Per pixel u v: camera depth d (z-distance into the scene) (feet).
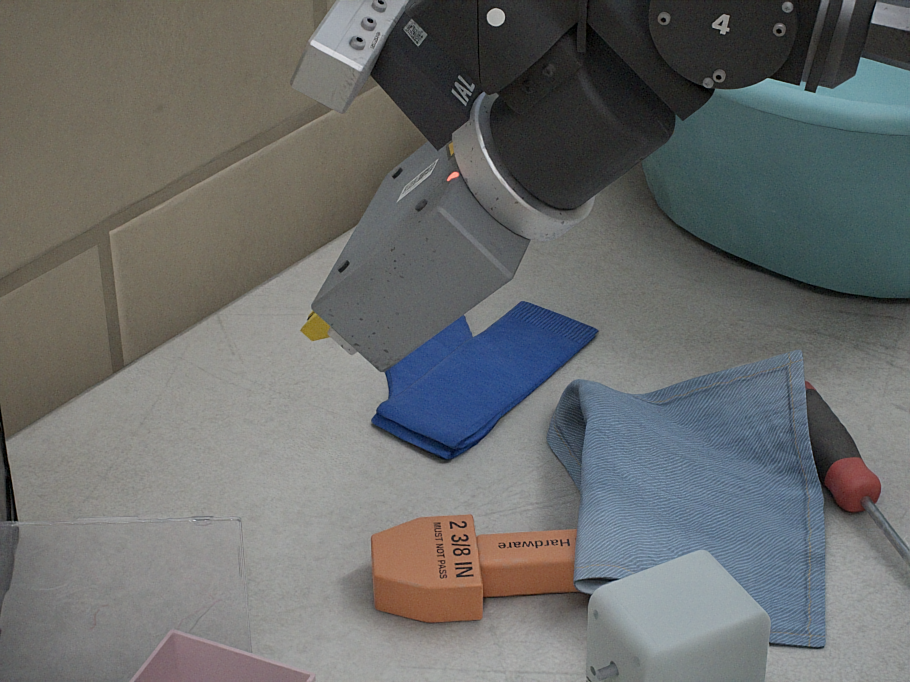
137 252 4.618
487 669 3.805
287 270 4.839
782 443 4.224
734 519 4.089
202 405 4.432
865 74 5.523
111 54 4.342
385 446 4.320
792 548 4.042
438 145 2.938
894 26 2.619
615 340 4.612
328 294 2.971
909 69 2.661
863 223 4.498
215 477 4.242
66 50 4.243
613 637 3.462
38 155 4.291
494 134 2.875
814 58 2.635
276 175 4.882
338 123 4.985
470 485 4.219
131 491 4.209
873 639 3.862
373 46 2.804
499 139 2.867
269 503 4.177
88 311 4.576
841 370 4.521
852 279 4.644
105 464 4.277
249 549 4.068
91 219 4.477
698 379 4.392
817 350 4.579
